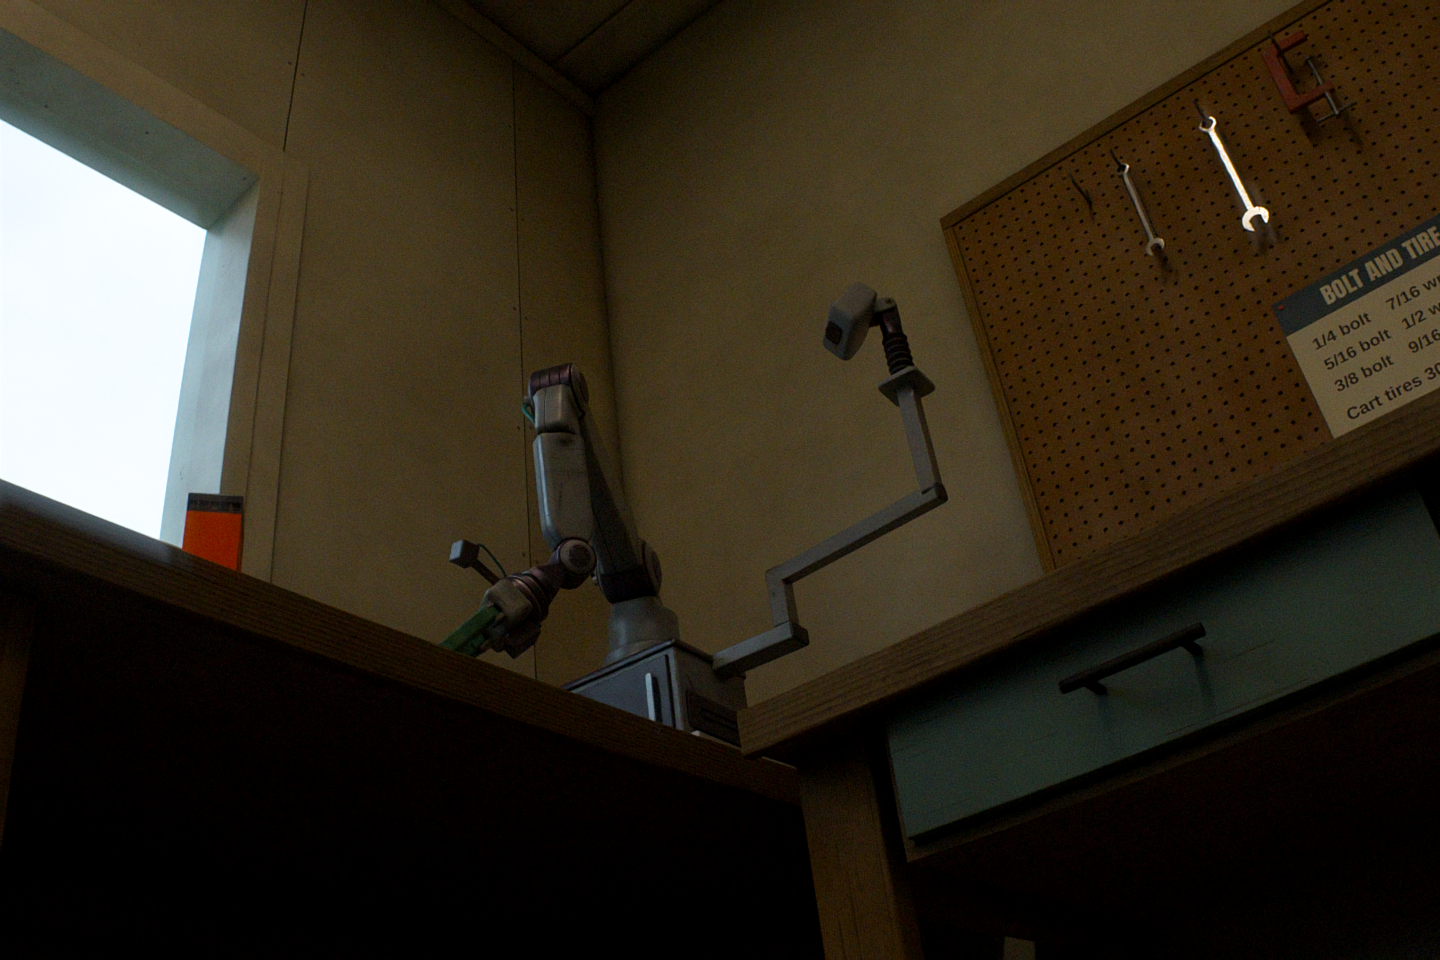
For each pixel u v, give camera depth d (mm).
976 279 2147
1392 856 1424
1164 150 1979
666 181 2887
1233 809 1156
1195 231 1890
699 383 2561
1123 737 1041
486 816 1357
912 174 2377
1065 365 1966
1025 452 1959
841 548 1641
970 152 2299
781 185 2616
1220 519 1020
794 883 1711
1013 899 1415
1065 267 2031
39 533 835
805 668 2128
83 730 1081
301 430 1967
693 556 2397
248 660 1000
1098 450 1906
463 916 1682
